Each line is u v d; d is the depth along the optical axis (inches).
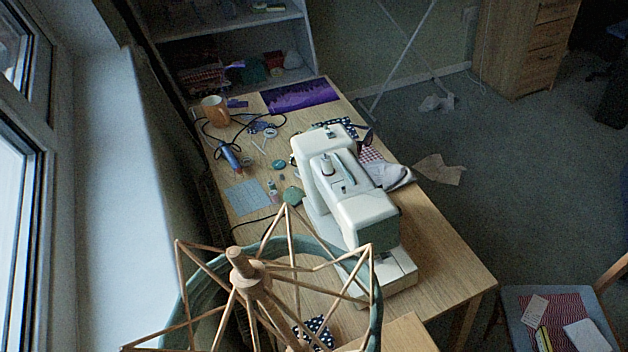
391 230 30.35
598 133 104.54
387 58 108.32
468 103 112.54
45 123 33.67
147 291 27.25
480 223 82.28
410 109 109.75
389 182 46.32
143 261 28.89
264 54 87.22
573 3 96.14
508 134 103.20
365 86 111.40
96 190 33.58
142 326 25.54
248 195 45.10
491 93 116.45
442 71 121.07
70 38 47.05
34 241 26.01
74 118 40.01
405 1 98.79
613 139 102.95
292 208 17.54
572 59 132.10
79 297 26.81
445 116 107.92
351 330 34.57
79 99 42.62
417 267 39.19
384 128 103.53
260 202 44.41
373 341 15.47
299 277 38.05
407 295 37.05
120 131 39.07
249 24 72.74
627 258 45.69
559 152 98.74
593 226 82.56
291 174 47.75
